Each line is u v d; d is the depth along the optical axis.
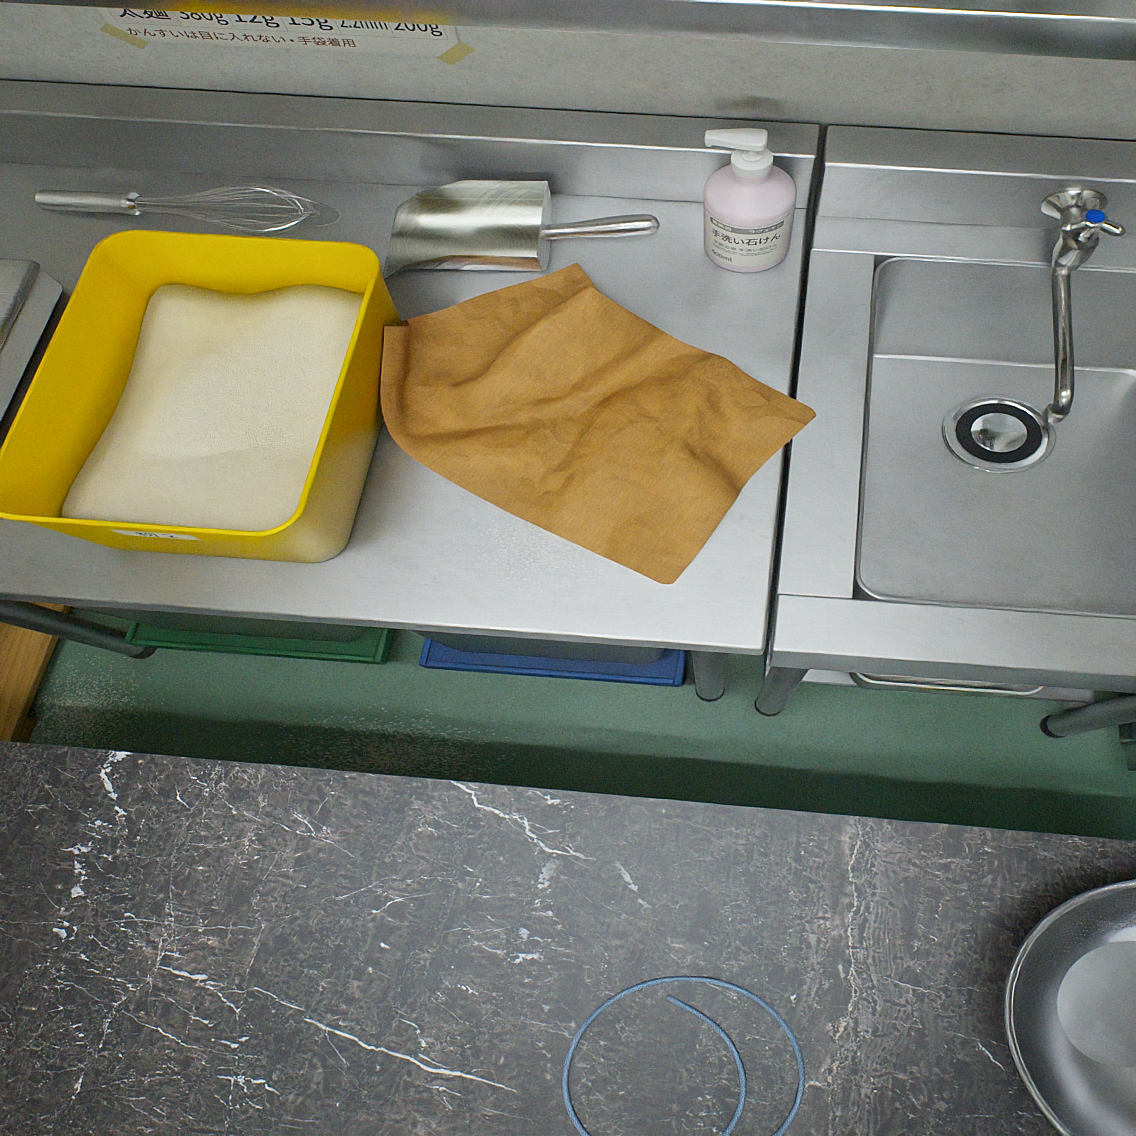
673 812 0.879
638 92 1.049
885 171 1.048
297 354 0.990
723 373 1.035
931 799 1.613
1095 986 0.820
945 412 1.305
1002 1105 0.787
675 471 0.976
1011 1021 0.727
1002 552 1.224
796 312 1.084
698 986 0.822
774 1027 0.810
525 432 1.019
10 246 1.124
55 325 1.080
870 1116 0.784
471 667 1.574
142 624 1.613
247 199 1.150
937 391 1.318
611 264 1.110
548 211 1.099
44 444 0.899
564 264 1.111
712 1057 0.801
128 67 1.072
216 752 1.649
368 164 1.121
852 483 0.999
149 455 0.937
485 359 1.052
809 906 0.847
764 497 0.993
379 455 1.014
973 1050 0.803
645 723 1.665
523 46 0.997
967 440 1.287
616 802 0.883
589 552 0.970
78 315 0.927
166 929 0.842
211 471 0.938
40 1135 0.781
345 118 1.073
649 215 1.062
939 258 1.115
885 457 1.278
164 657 1.715
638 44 0.983
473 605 0.948
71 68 1.081
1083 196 1.051
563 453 1.012
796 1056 0.799
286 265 0.986
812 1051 0.803
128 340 0.996
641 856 0.864
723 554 0.968
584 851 0.866
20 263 1.034
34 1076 0.798
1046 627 0.937
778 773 1.631
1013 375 1.327
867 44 0.628
